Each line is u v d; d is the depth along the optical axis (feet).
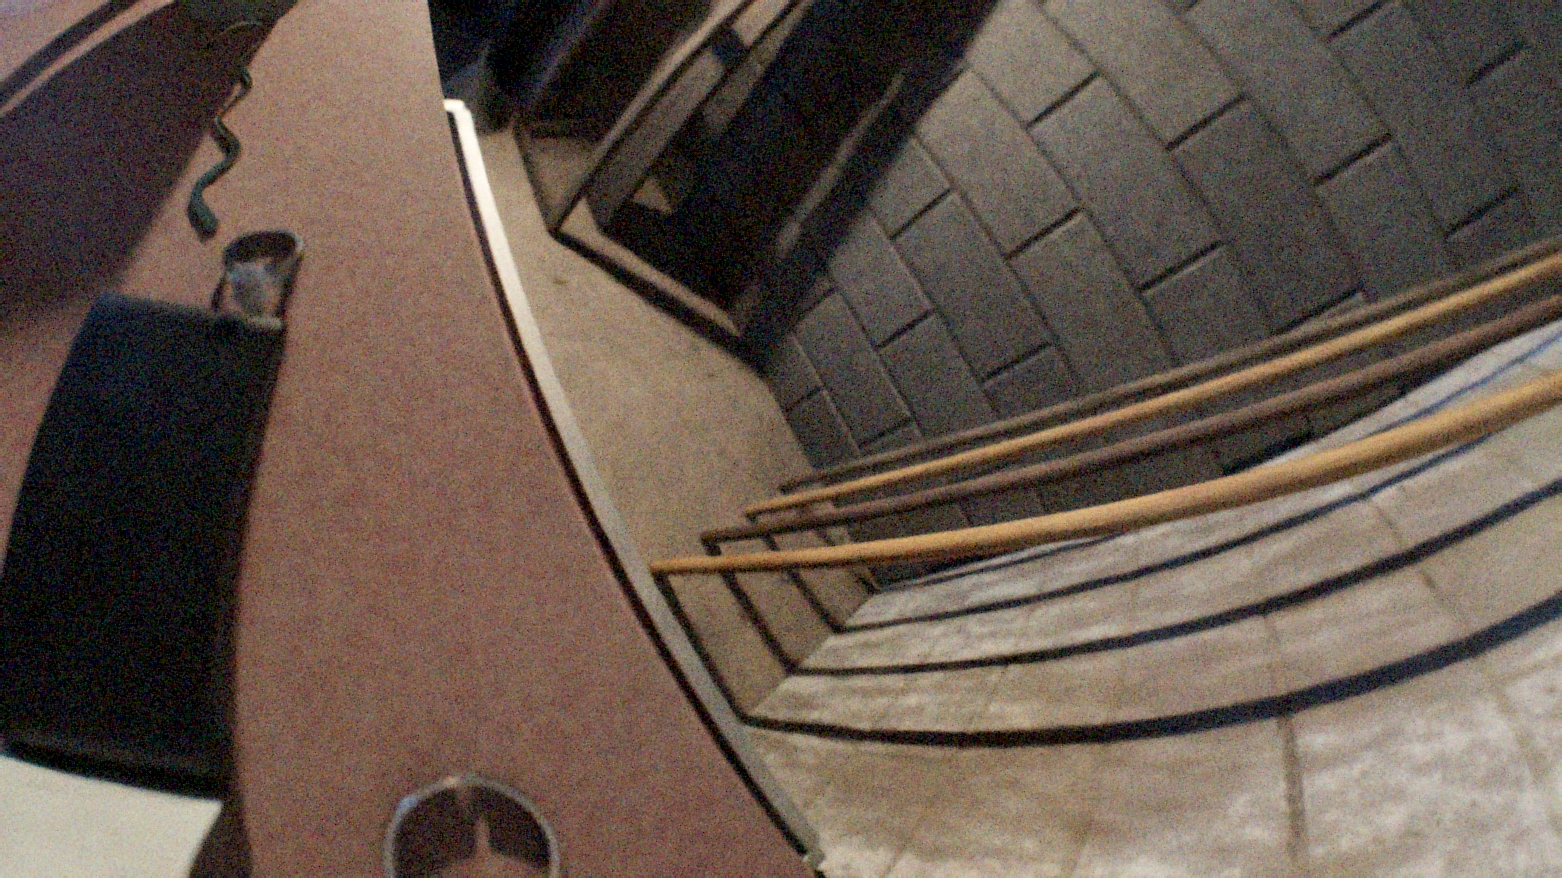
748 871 0.278
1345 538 1.181
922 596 3.717
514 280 1.538
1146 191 2.222
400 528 0.251
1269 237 1.809
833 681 3.034
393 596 0.230
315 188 0.272
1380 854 0.306
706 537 3.498
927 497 2.158
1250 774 0.772
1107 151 2.293
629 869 0.234
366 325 0.279
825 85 3.376
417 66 0.383
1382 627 0.764
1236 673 1.134
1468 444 0.847
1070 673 1.781
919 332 3.536
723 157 4.300
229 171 0.214
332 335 0.258
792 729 2.637
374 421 0.263
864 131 3.306
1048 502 3.194
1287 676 0.948
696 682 1.359
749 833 0.297
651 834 0.257
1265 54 1.451
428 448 0.284
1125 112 2.134
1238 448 2.217
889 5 2.800
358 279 0.283
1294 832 0.531
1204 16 1.589
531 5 3.415
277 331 0.211
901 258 3.474
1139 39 1.900
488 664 0.252
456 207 0.366
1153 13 1.776
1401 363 0.777
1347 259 1.523
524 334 1.489
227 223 0.209
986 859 1.085
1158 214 2.219
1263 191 1.754
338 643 0.195
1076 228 2.577
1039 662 2.009
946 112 2.863
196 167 0.190
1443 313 0.809
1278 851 0.519
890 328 3.690
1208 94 1.771
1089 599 2.245
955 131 2.873
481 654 0.252
